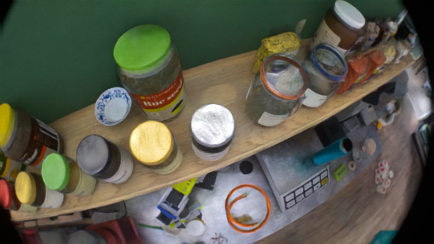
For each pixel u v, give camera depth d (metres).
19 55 0.220
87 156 0.272
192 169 0.387
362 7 0.463
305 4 0.401
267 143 0.402
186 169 0.387
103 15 0.261
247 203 0.910
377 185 1.693
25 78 0.267
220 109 0.308
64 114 0.426
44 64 0.273
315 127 1.015
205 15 0.352
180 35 0.378
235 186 0.945
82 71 0.343
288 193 0.844
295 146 0.914
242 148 0.405
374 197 1.634
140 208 0.888
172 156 0.308
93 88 0.402
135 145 0.283
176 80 0.322
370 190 1.677
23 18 0.174
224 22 0.387
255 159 1.001
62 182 0.251
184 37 0.387
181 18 0.338
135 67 0.255
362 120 1.073
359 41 0.453
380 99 1.108
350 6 0.352
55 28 0.229
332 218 1.592
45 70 0.285
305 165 0.875
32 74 0.272
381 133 1.973
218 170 0.978
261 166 0.964
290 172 0.863
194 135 0.291
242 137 0.415
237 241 0.829
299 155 0.896
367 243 1.394
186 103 0.445
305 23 0.475
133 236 0.751
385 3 0.463
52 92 0.343
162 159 0.279
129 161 0.353
